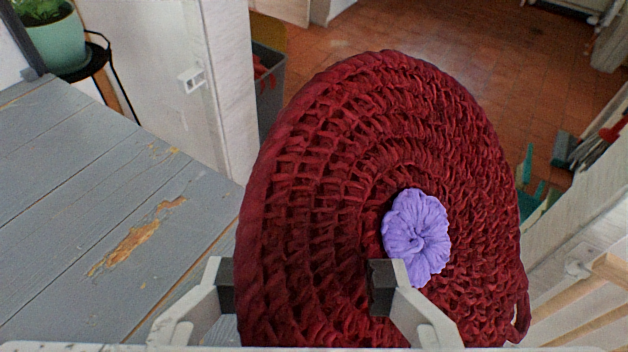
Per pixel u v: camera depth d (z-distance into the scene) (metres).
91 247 0.417
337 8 2.497
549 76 2.272
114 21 1.013
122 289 0.387
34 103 0.578
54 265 0.400
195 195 0.475
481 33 2.597
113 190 0.473
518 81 2.211
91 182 0.479
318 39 2.404
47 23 0.806
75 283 0.388
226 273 0.140
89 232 0.430
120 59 1.139
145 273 0.401
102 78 1.237
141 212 0.453
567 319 0.770
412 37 2.495
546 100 2.098
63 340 0.349
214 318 0.139
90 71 0.896
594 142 1.389
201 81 0.913
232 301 0.140
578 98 2.132
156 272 0.402
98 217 0.444
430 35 2.529
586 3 2.696
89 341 0.351
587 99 2.131
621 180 0.537
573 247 0.627
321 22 2.513
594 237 0.591
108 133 0.541
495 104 2.041
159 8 0.862
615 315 0.604
